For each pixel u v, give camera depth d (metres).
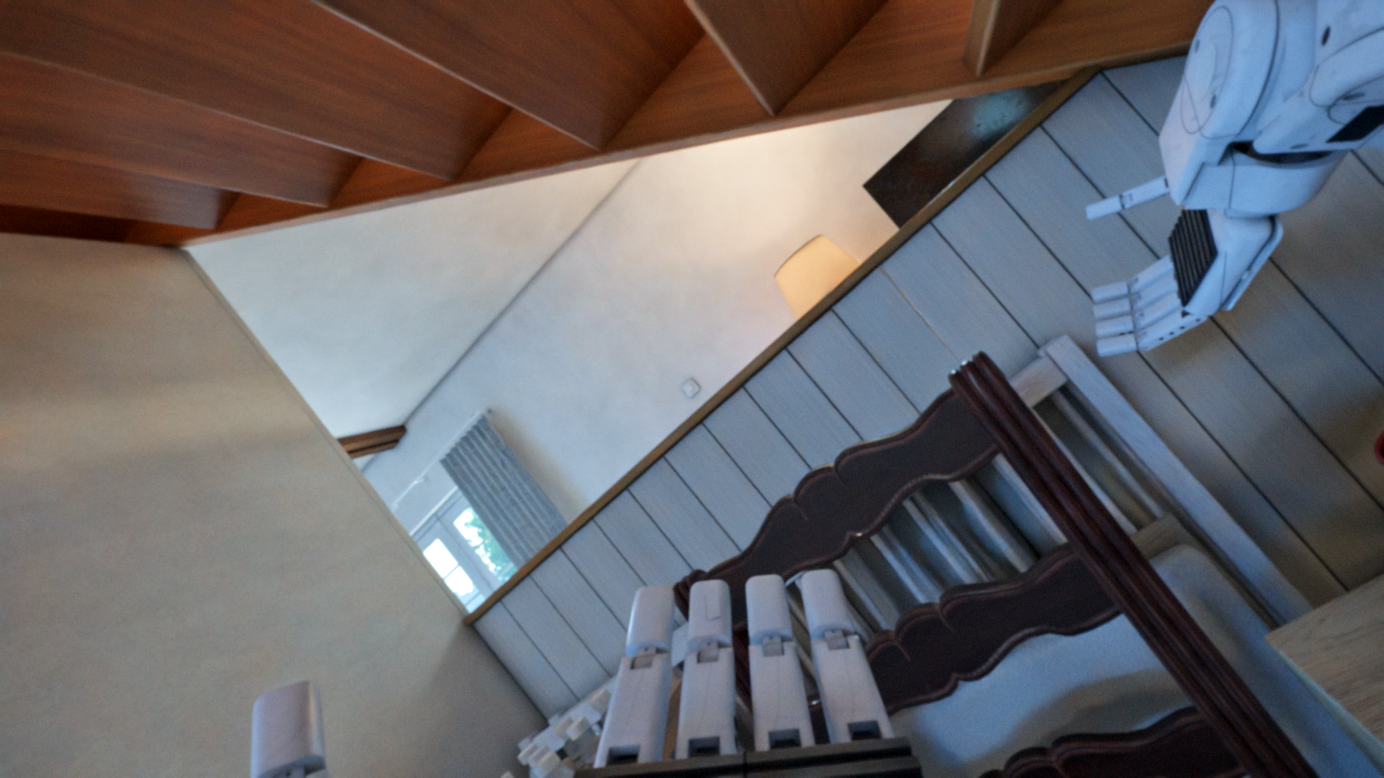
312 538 1.181
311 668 1.034
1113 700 0.756
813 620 0.198
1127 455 0.894
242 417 1.233
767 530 0.698
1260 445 0.891
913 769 0.121
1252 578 0.773
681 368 3.590
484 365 3.938
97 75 0.637
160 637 0.910
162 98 0.864
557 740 1.161
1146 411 0.923
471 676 1.247
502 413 3.957
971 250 0.952
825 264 2.689
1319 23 0.277
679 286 3.516
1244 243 0.400
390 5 0.597
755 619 0.199
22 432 0.943
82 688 0.813
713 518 1.137
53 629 0.828
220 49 0.696
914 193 2.808
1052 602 0.575
